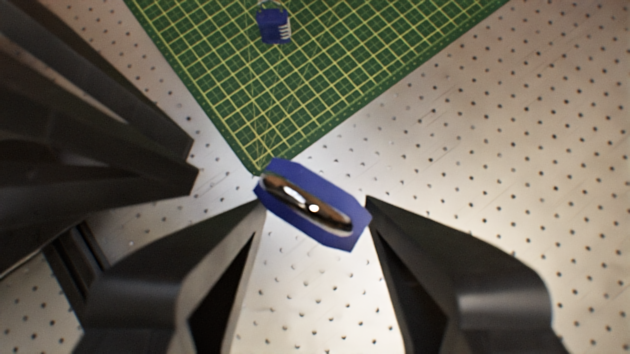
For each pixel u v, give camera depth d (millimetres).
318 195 120
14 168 85
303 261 421
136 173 96
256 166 451
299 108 469
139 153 92
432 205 433
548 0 502
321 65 485
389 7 505
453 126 458
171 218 440
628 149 442
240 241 110
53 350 406
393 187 440
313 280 415
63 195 86
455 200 434
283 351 397
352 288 412
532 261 412
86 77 111
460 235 93
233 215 115
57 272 388
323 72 482
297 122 464
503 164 443
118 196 96
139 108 119
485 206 430
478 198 433
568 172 438
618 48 478
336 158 453
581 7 497
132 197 99
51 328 412
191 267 77
